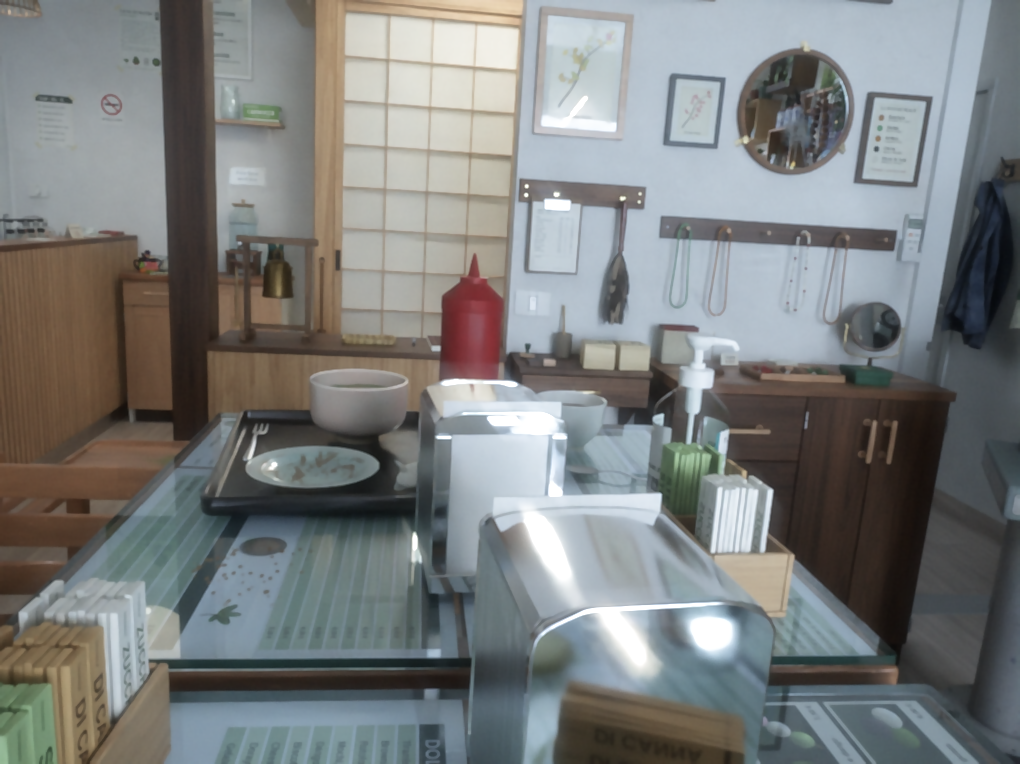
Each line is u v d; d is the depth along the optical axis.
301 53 4.753
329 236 3.355
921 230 2.587
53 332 3.797
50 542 1.255
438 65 3.281
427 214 3.408
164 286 4.549
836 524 2.367
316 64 3.203
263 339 2.481
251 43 4.690
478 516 0.586
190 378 2.445
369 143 3.320
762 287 2.578
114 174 4.789
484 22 3.249
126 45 4.643
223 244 4.945
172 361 2.428
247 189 4.889
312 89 4.804
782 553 0.585
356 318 3.473
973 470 3.834
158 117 4.746
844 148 2.501
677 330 2.456
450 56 3.279
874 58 2.455
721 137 2.458
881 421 2.308
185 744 0.430
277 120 4.703
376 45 3.239
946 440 4.036
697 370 0.755
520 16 3.256
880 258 2.599
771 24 2.399
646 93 2.405
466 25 3.259
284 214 4.945
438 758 0.431
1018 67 3.635
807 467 2.315
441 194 3.396
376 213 3.385
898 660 2.518
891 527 2.389
